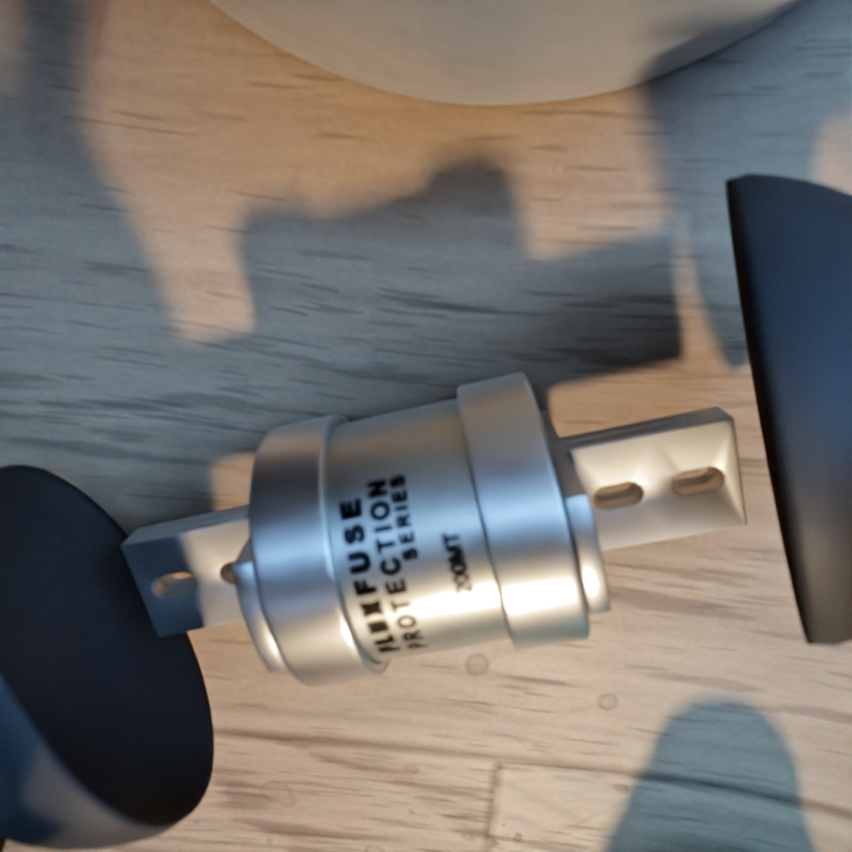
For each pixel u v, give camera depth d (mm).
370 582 61
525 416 61
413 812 105
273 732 101
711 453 67
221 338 83
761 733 97
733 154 73
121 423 87
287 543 60
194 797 69
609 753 100
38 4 73
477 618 62
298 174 76
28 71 74
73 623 81
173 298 81
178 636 88
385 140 75
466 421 63
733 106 72
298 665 63
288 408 85
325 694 99
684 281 78
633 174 75
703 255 77
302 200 77
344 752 102
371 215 77
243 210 78
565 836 105
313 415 85
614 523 70
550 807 103
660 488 68
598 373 82
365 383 84
